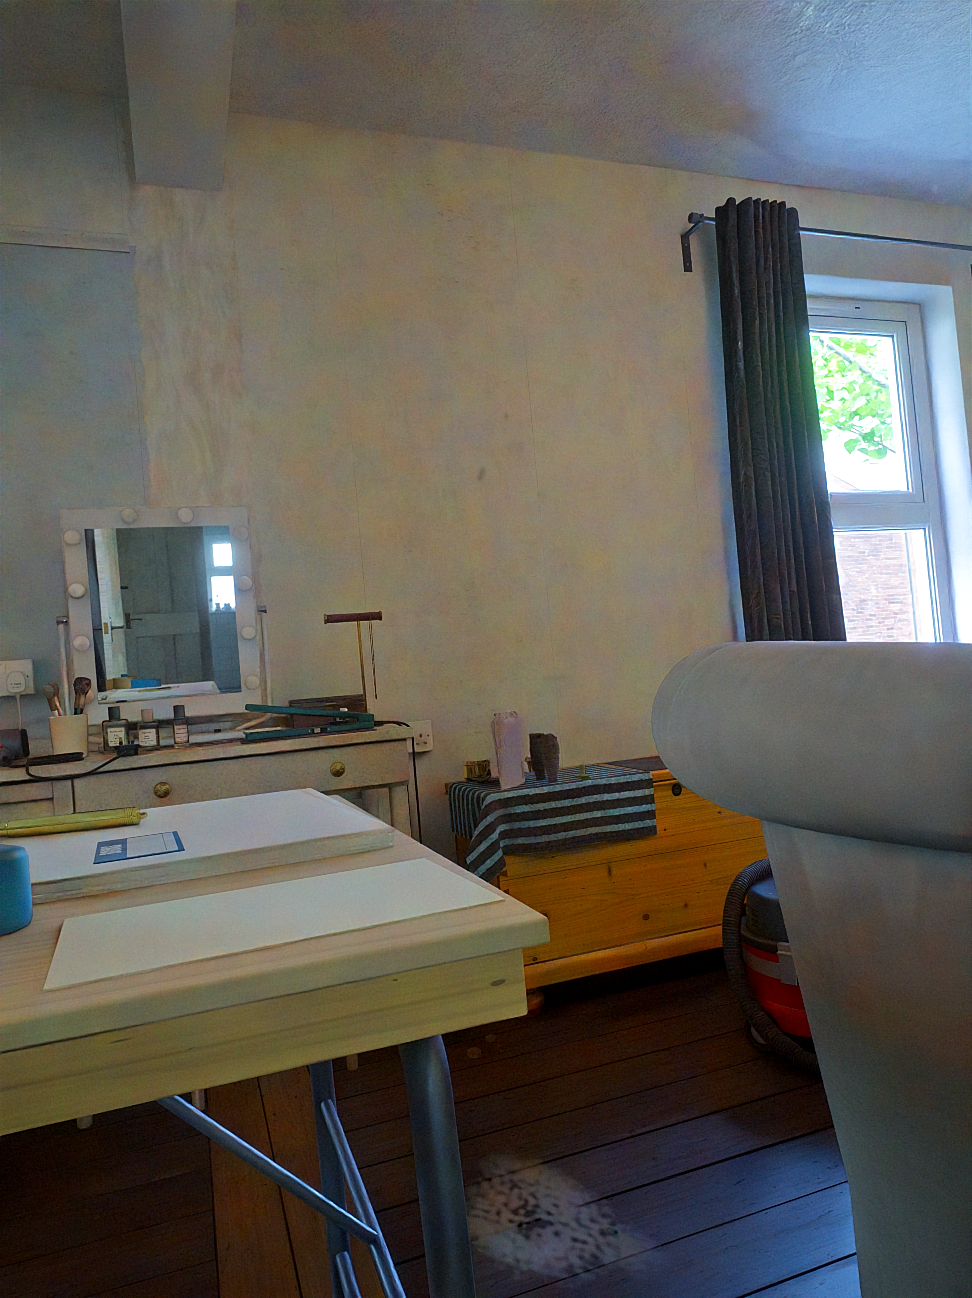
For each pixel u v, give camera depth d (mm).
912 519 3331
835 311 3263
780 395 2826
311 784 1937
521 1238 1313
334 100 2397
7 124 2219
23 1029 316
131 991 335
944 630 3353
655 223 2845
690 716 585
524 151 2701
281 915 426
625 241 2804
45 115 2250
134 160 2223
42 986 351
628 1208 1364
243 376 2380
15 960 392
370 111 2456
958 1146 504
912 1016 520
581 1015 2142
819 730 479
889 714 450
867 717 458
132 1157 1653
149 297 2310
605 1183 1437
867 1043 560
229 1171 1573
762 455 2775
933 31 2334
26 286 2213
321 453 2439
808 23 2263
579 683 2664
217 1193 1507
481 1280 1230
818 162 2914
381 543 2482
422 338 2557
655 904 2261
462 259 2613
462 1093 1791
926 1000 510
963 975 488
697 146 2762
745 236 2776
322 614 2415
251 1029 352
